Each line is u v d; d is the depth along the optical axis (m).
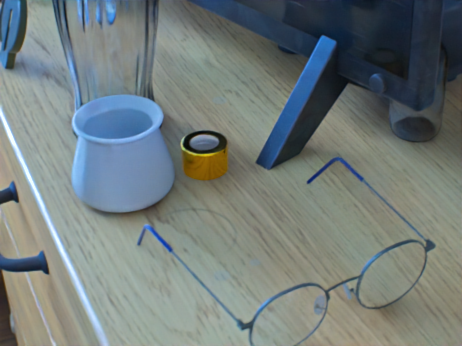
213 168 0.679
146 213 0.653
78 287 0.593
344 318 0.564
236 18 0.760
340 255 0.612
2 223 1.113
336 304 0.575
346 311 0.569
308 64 0.692
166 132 0.736
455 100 0.768
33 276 0.929
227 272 0.601
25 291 1.050
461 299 0.575
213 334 0.556
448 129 0.732
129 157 0.633
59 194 0.672
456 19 0.750
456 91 0.780
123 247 0.623
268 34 0.738
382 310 0.569
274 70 0.813
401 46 0.635
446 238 0.623
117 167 0.634
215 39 0.863
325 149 0.713
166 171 0.656
